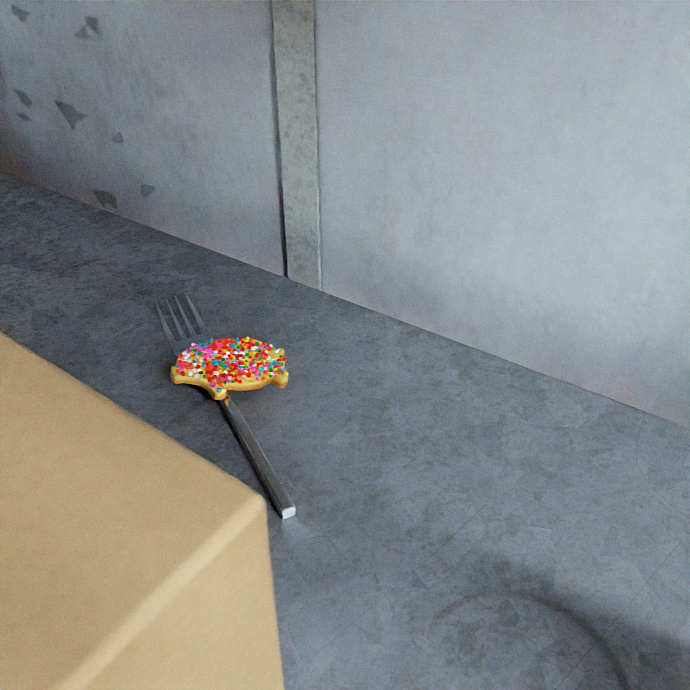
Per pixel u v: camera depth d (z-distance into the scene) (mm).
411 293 515
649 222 400
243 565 206
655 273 414
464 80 409
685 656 315
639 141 379
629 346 449
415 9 401
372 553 351
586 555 351
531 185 423
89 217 567
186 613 191
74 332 468
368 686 306
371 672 310
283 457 394
